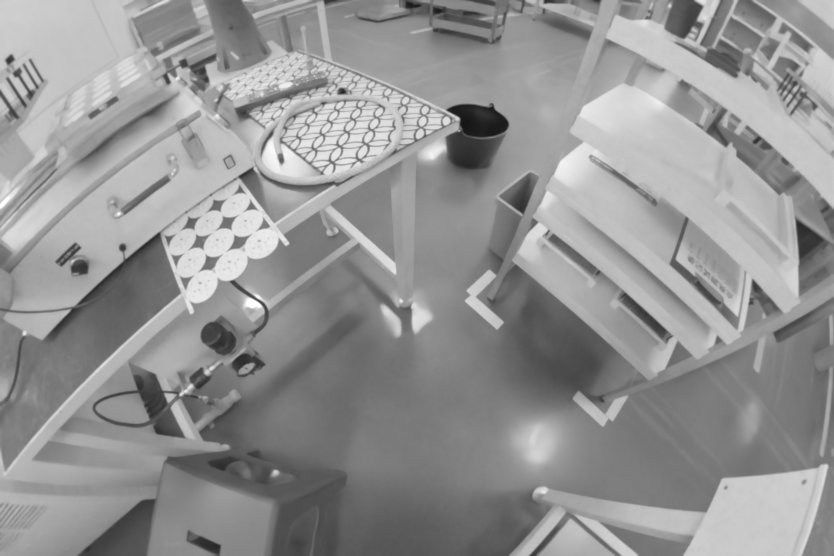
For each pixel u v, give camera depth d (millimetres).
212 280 350
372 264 1255
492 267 1257
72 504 431
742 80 362
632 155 460
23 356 278
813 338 1070
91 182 261
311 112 529
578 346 1096
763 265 352
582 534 617
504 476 883
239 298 1171
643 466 866
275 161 459
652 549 710
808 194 407
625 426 943
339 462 901
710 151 537
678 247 581
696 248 582
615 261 680
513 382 1035
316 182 422
